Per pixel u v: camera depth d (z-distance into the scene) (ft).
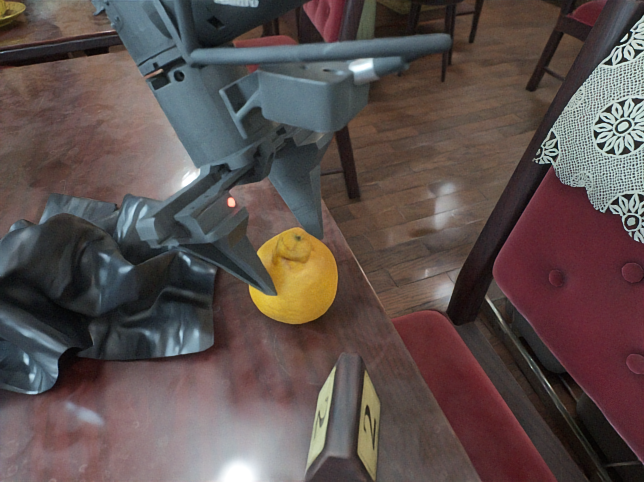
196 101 0.786
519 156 5.285
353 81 0.683
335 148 5.539
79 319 1.056
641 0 1.266
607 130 1.282
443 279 3.920
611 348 1.363
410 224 4.463
